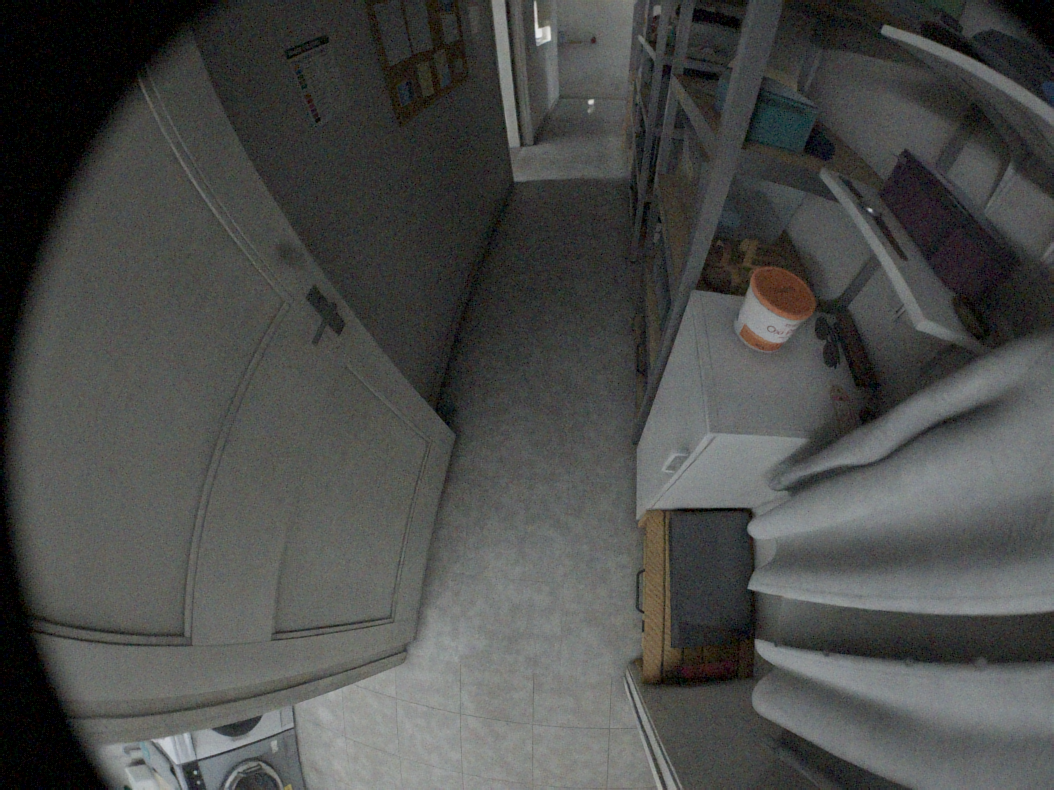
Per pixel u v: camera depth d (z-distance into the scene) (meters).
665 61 0.863
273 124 0.334
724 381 0.602
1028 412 0.134
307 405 0.650
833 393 0.607
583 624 1.343
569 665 1.279
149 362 0.220
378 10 0.345
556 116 3.201
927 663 0.204
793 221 0.872
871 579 0.314
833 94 0.484
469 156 1.515
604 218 2.251
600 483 1.558
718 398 0.589
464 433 1.618
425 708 1.160
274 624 0.527
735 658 1.050
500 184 2.144
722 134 0.371
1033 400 0.129
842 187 0.342
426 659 1.244
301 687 0.598
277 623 0.544
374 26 0.388
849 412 0.594
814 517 0.444
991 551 0.168
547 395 1.703
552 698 1.223
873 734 0.240
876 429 0.330
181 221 0.194
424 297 1.412
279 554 0.572
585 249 2.106
